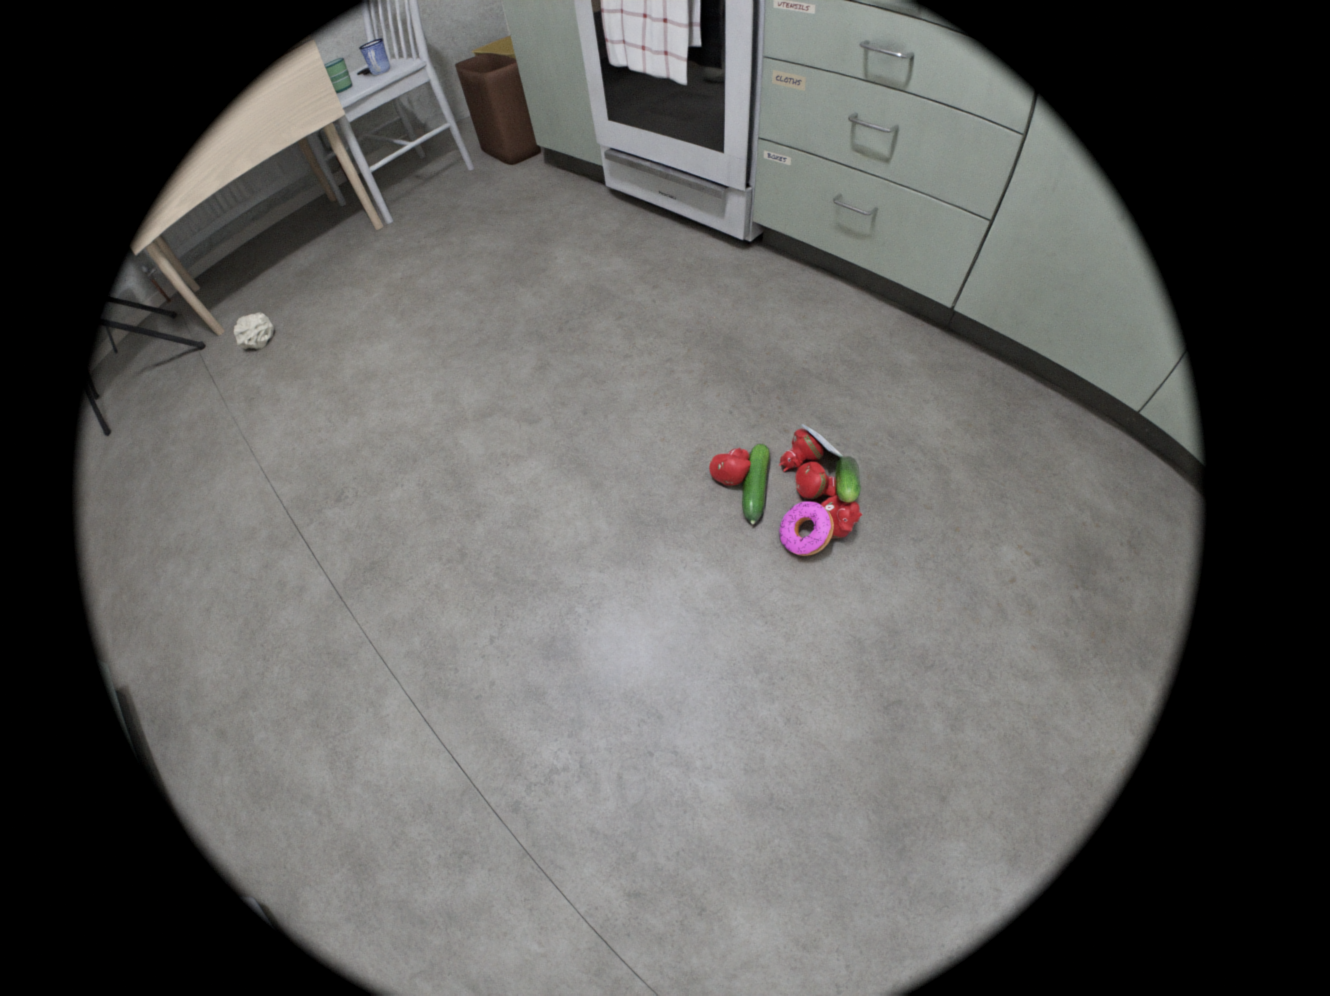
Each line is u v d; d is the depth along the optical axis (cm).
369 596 98.9
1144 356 82.8
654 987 61.9
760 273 138.6
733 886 68.3
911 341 120.0
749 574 93.4
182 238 165.3
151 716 88.3
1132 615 80.2
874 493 99.5
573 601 94.2
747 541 96.9
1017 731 74.1
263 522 111.4
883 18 75.9
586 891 69.7
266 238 188.9
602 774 78.4
